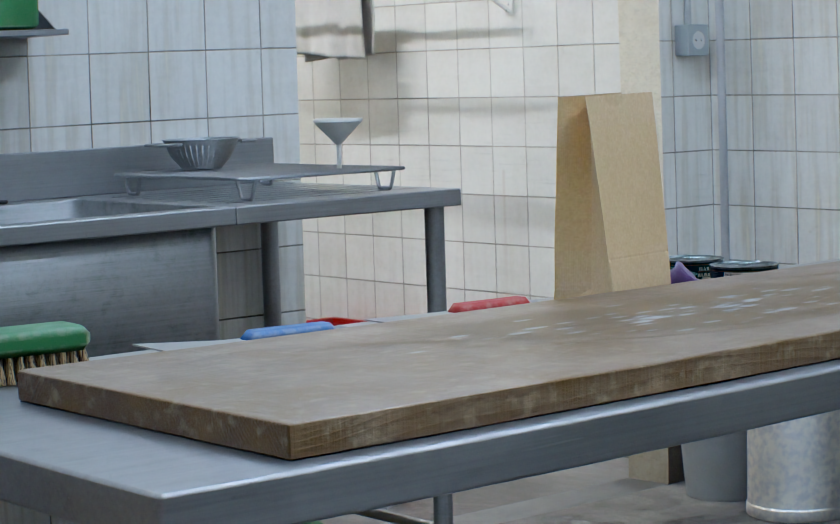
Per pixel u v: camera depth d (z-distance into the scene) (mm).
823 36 5196
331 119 4022
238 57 4516
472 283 6349
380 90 6619
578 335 1887
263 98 4566
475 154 6288
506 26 6129
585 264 2302
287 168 4158
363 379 1667
